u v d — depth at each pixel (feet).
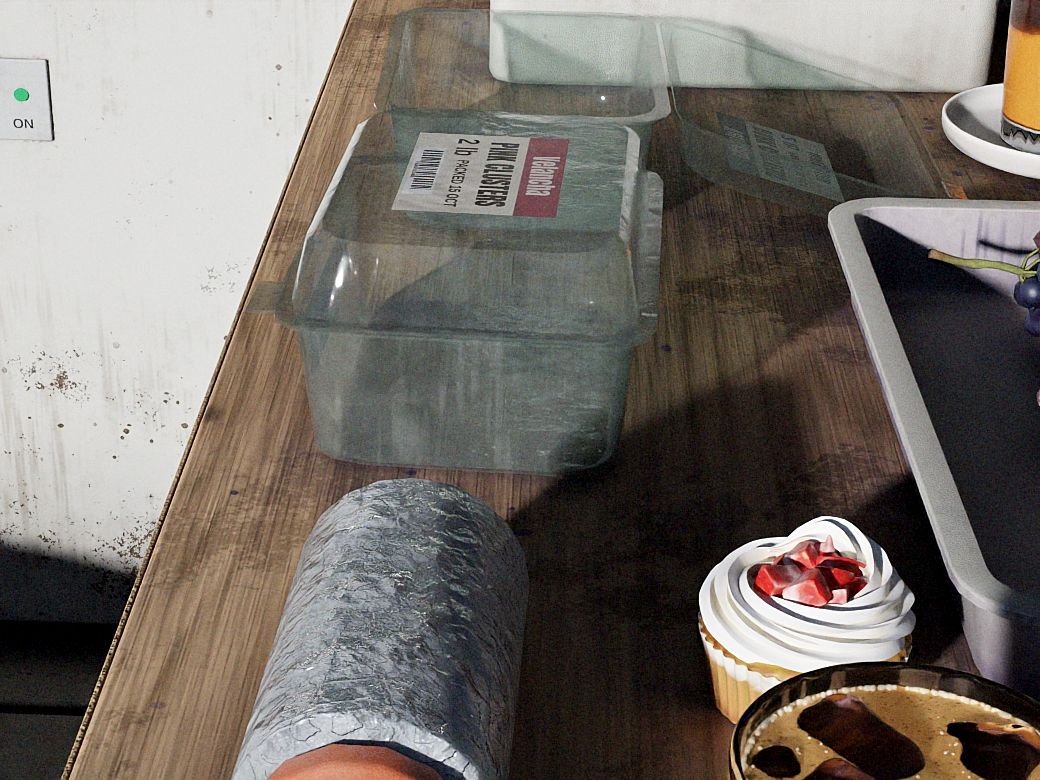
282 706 1.722
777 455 2.611
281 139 6.363
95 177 6.434
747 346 2.909
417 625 1.803
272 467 2.548
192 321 6.643
